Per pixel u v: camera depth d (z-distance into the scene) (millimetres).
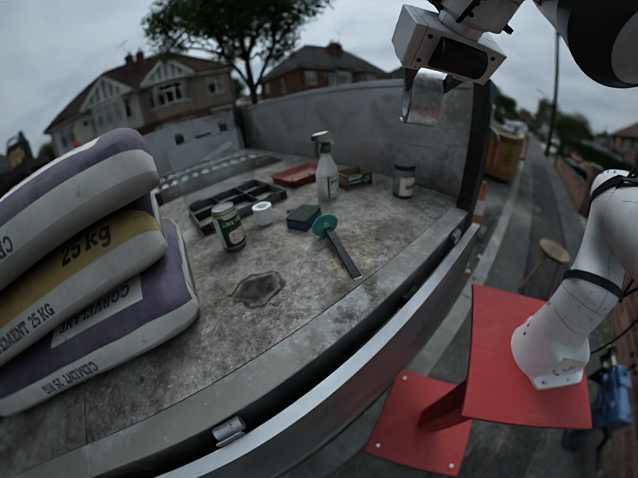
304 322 331
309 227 564
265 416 269
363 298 361
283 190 729
